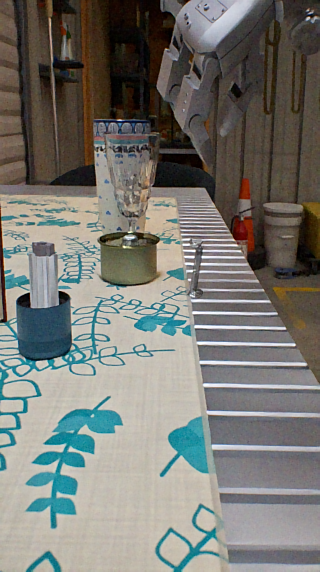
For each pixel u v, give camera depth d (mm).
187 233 877
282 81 3849
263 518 253
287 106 3885
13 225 911
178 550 232
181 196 1296
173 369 396
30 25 2668
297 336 2642
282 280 3558
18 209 1068
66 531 241
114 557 228
